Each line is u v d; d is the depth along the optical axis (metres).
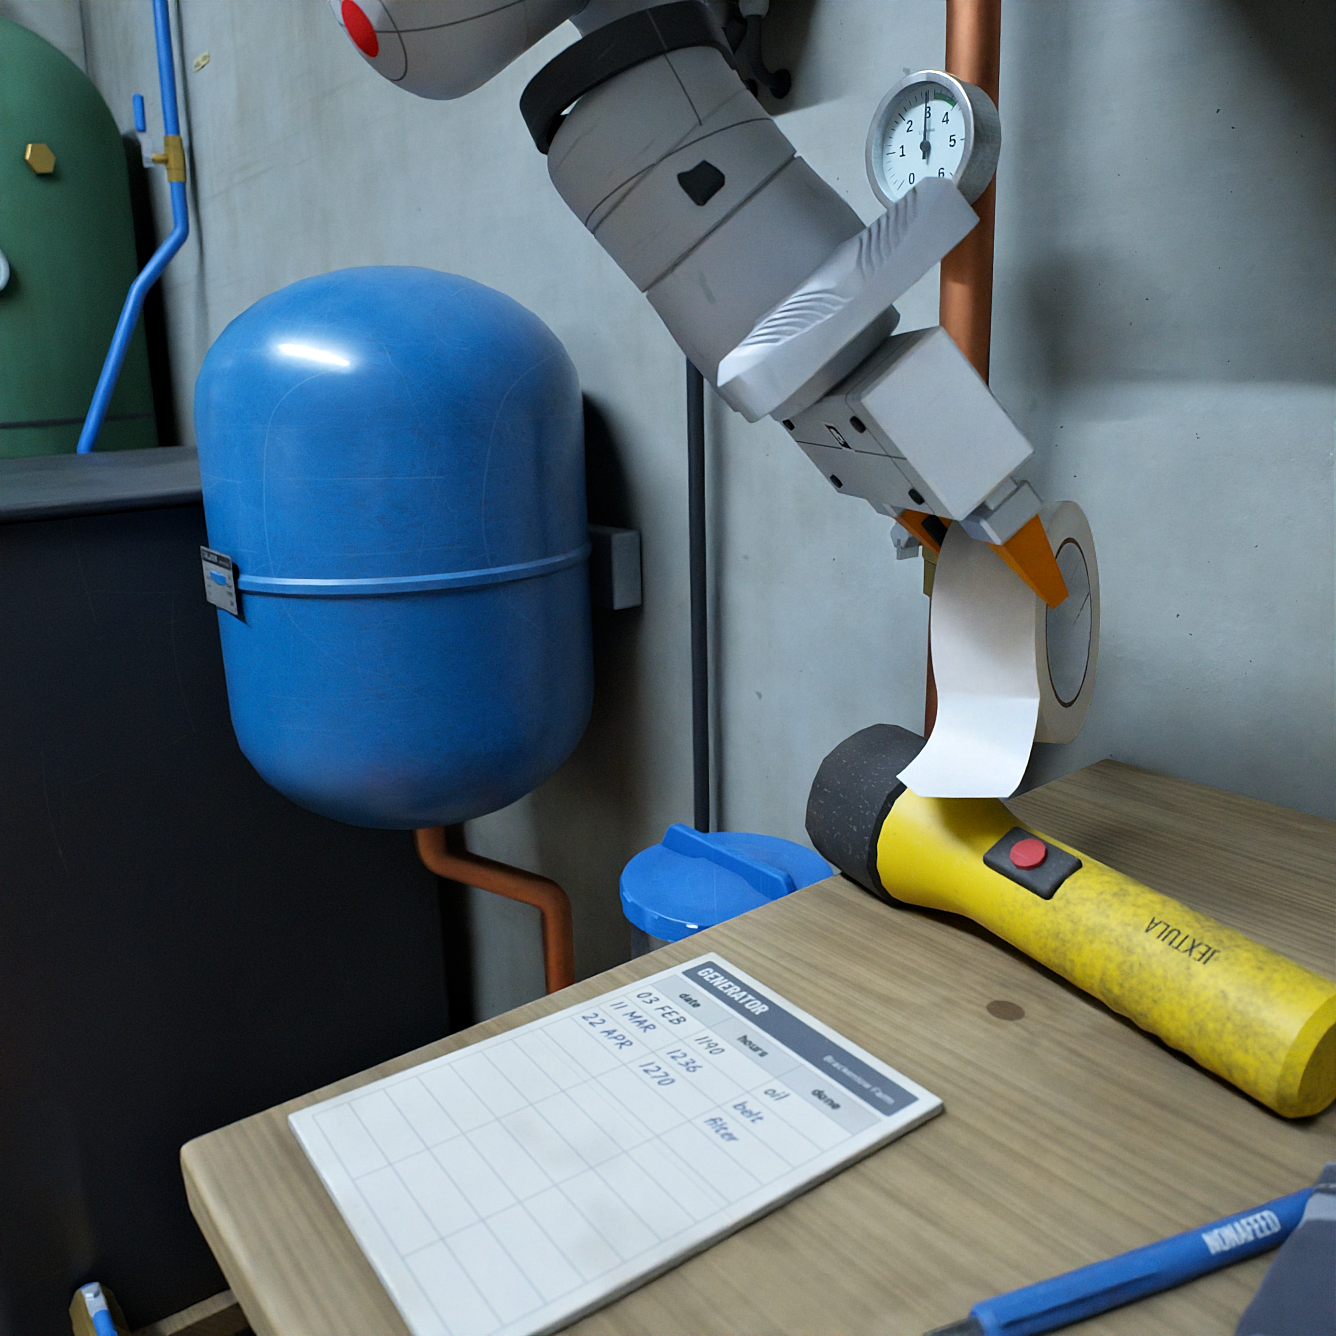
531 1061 0.322
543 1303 0.235
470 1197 0.268
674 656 0.855
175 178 1.518
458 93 0.347
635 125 0.332
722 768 0.833
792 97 0.659
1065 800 0.516
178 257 1.682
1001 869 0.361
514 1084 0.312
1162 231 0.499
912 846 0.392
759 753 0.796
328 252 1.231
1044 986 0.361
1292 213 0.453
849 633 0.704
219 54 1.401
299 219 1.281
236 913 1.031
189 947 1.008
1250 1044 0.285
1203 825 0.483
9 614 0.862
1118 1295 0.231
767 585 0.757
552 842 1.063
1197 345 0.497
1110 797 0.518
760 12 0.635
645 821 0.929
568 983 0.921
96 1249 1.002
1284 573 0.485
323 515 0.686
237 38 1.342
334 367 0.669
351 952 1.116
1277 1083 0.279
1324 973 0.361
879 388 0.326
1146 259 0.508
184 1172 0.291
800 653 0.743
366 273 0.722
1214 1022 0.295
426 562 0.702
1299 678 0.488
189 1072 1.030
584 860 1.021
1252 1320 0.220
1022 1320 0.223
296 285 0.727
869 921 0.408
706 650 0.794
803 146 0.659
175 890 0.990
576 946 1.063
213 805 0.998
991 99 0.499
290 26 1.211
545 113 0.343
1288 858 0.448
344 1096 0.307
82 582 0.893
